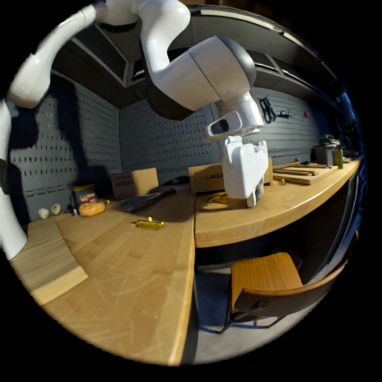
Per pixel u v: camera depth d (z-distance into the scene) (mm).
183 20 58
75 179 353
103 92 461
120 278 61
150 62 118
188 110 147
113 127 661
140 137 707
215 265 768
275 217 119
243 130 156
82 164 403
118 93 531
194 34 291
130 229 167
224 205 221
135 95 612
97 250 98
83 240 113
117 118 704
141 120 697
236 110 142
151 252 106
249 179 129
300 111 438
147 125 692
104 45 194
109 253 97
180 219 193
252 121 135
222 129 159
